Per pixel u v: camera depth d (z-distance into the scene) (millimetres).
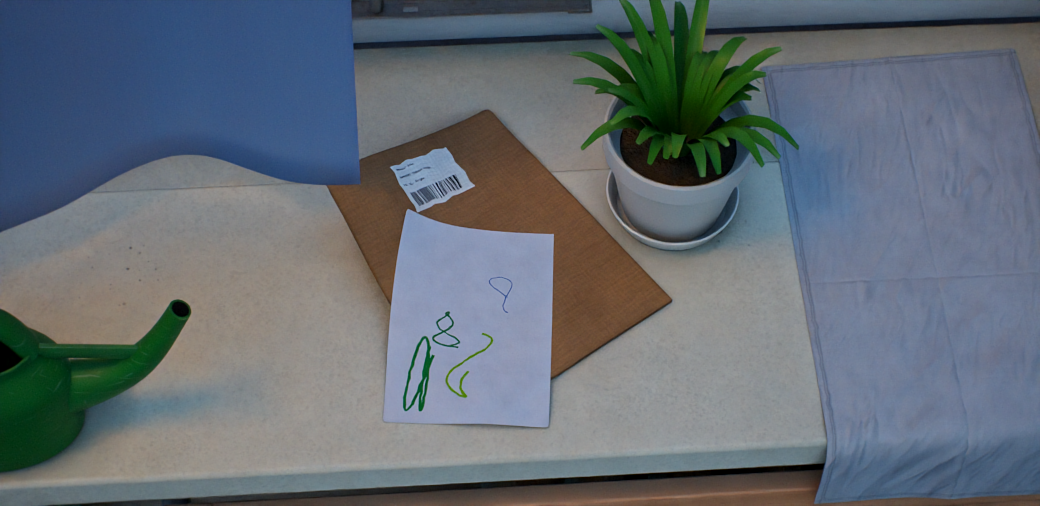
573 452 2194
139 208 2331
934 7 2487
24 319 2253
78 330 2249
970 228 2353
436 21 2441
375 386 2226
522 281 2293
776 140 2406
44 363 2103
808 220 2351
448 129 2378
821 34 2489
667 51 2259
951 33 2497
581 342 2256
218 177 2356
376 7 2384
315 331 2258
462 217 2326
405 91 2426
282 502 2245
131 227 2318
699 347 2263
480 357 2243
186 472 2167
